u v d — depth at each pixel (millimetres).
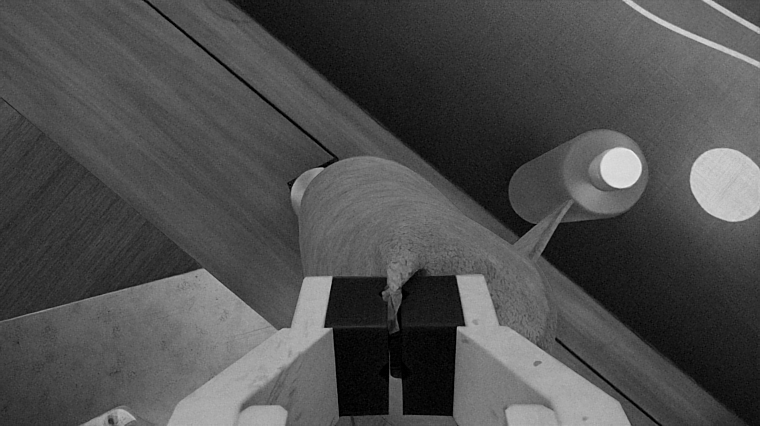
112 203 1311
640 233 544
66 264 1306
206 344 716
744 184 545
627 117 548
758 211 544
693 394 540
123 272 1304
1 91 553
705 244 543
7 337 717
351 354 85
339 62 551
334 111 551
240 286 545
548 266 545
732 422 538
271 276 545
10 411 713
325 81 553
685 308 541
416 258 96
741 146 547
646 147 547
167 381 714
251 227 547
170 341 716
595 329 542
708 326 540
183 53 554
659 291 542
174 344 716
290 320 543
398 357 91
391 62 551
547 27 552
